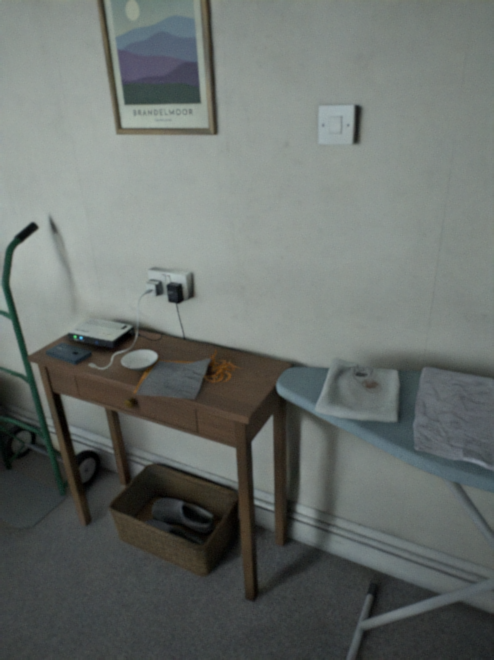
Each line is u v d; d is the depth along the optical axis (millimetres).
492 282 1161
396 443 967
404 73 1064
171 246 1548
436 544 1566
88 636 1539
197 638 1521
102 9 1303
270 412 1467
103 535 1886
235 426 1310
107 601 1642
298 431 1630
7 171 1739
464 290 1198
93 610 1616
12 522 1952
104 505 2021
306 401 1111
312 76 1151
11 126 1642
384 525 1632
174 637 1527
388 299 1296
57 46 1431
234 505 1779
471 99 1028
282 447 1599
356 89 1120
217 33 1208
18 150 1673
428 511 1526
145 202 1522
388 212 1203
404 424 1018
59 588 1691
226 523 1755
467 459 901
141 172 1482
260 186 1327
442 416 1031
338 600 1615
